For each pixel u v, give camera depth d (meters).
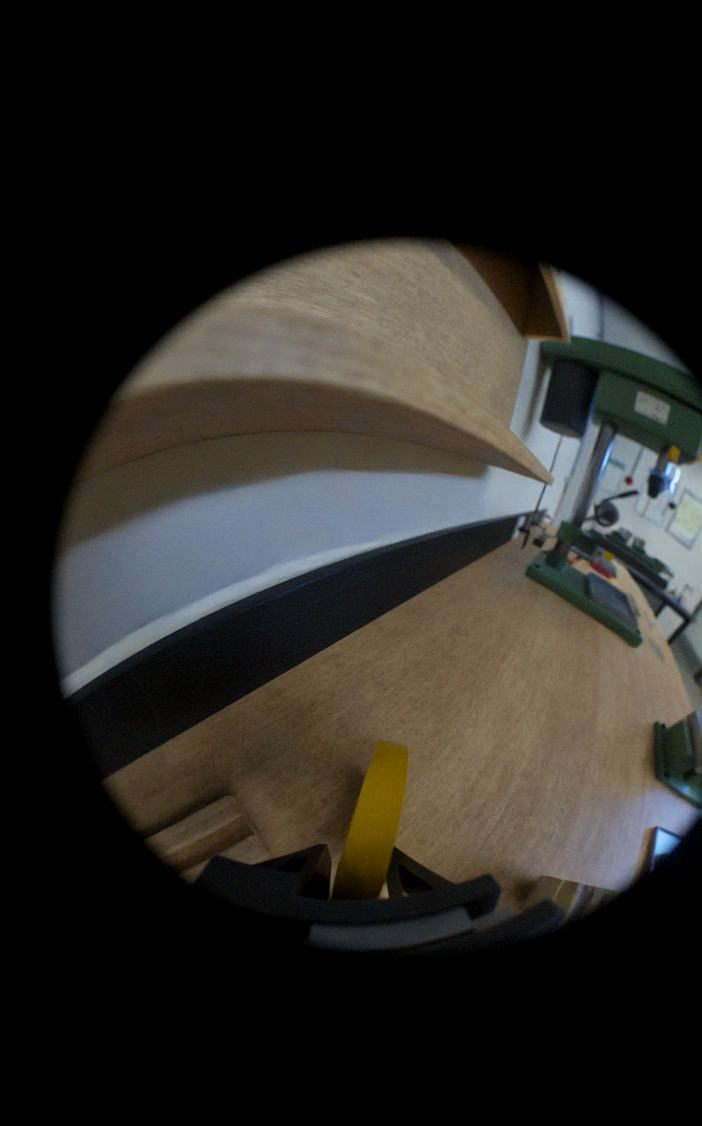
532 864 0.074
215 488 0.092
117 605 0.058
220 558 0.119
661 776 0.096
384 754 0.086
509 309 0.102
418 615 0.306
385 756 0.085
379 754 0.085
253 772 0.113
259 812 0.089
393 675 0.223
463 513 0.373
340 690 0.198
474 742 0.173
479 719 0.193
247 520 0.123
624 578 0.750
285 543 0.159
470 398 0.055
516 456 0.112
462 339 0.116
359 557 0.213
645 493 1.409
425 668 0.237
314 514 0.166
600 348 0.130
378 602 0.268
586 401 0.243
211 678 0.125
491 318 0.107
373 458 0.176
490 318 0.106
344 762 0.143
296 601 0.168
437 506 0.300
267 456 0.108
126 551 0.056
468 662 0.252
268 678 0.181
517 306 0.101
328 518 0.179
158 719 0.084
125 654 0.068
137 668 0.066
